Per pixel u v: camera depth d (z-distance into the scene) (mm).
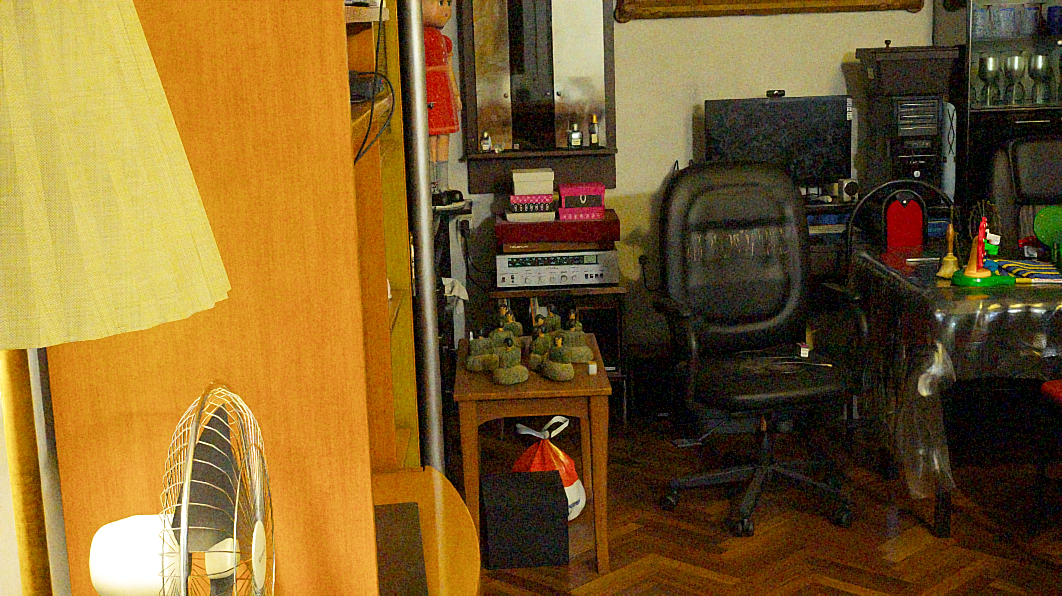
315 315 1911
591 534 4503
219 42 1839
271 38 1840
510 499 4249
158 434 1938
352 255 1897
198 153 1866
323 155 1870
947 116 5382
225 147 1865
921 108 5341
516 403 4099
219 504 1660
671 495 4694
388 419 3085
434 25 5475
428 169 3815
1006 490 4769
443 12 5451
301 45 1842
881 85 5366
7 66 1049
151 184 1124
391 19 3680
